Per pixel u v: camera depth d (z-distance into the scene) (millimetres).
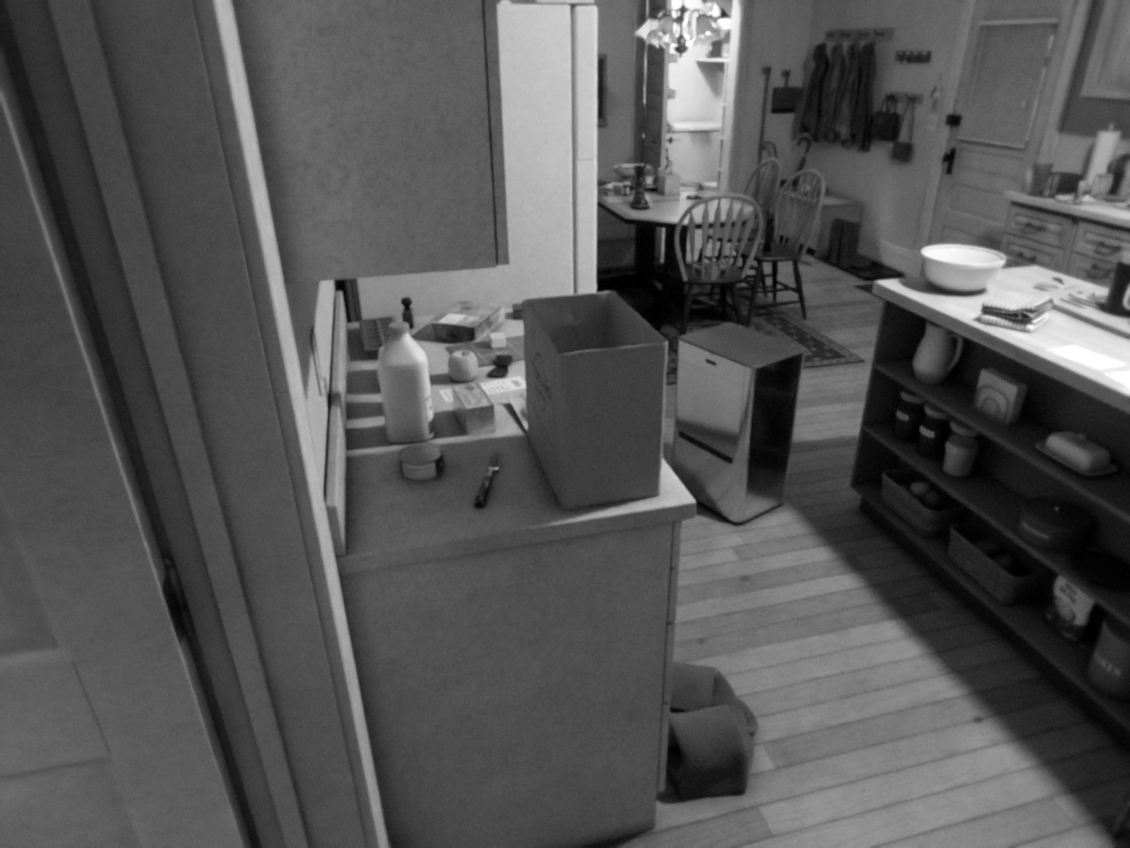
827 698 2152
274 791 1101
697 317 5125
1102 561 2100
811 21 6767
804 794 1879
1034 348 2053
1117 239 3605
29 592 857
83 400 769
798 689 2183
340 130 984
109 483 813
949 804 1850
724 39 8190
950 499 2689
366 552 1259
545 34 2130
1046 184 3941
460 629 1392
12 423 763
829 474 3263
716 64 8283
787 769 1944
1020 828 1792
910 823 1806
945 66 5309
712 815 1830
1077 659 2129
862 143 6246
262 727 1045
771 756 1980
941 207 5514
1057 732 2038
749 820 1818
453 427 1666
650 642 1530
